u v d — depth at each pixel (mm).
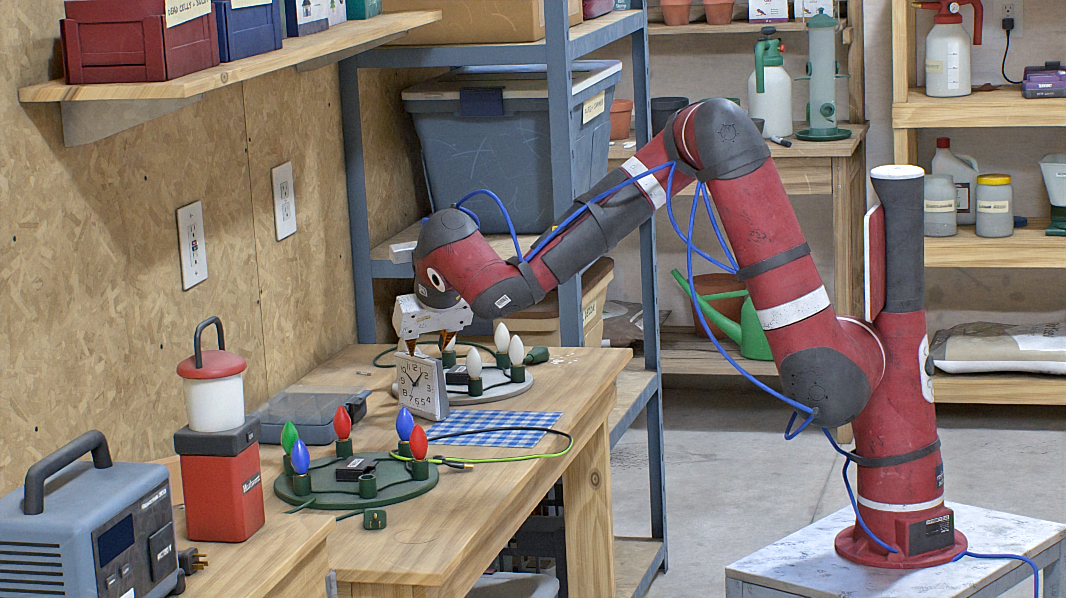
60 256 2817
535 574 3891
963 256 5585
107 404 2959
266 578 2411
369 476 2955
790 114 5694
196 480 2531
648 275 4599
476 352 3456
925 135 5967
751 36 6036
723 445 5708
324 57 3648
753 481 5373
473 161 4095
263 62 2886
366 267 3955
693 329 6174
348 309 3946
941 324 6086
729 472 5461
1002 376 5678
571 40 3803
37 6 2746
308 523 2604
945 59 5583
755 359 5769
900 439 3052
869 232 2919
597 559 3852
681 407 6117
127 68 2680
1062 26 5790
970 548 3118
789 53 6017
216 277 3335
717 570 4728
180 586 2364
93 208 2911
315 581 2598
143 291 3072
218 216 3340
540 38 3843
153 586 2295
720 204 2877
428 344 4028
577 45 3843
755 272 2870
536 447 3192
